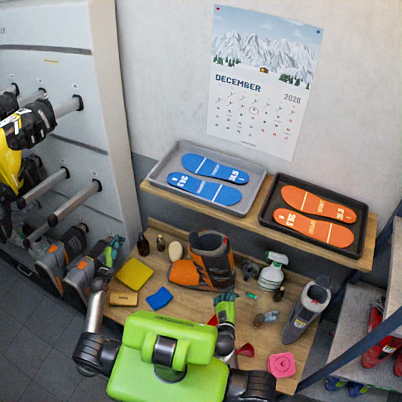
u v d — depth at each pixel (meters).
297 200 1.043
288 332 1.191
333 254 0.916
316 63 0.783
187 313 1.350
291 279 1.439
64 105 0.996
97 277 1.290
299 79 0.839
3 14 0.902
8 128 0.789
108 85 1.032
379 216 1.021
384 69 0.694
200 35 0.873
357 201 1.011
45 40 0.925
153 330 0.593
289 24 0.736
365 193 0.990
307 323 1.111
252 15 0.762
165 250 1.560
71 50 0.913
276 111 0.945
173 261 1.494
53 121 0.931
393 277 0.778
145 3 0.858
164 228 1.600
